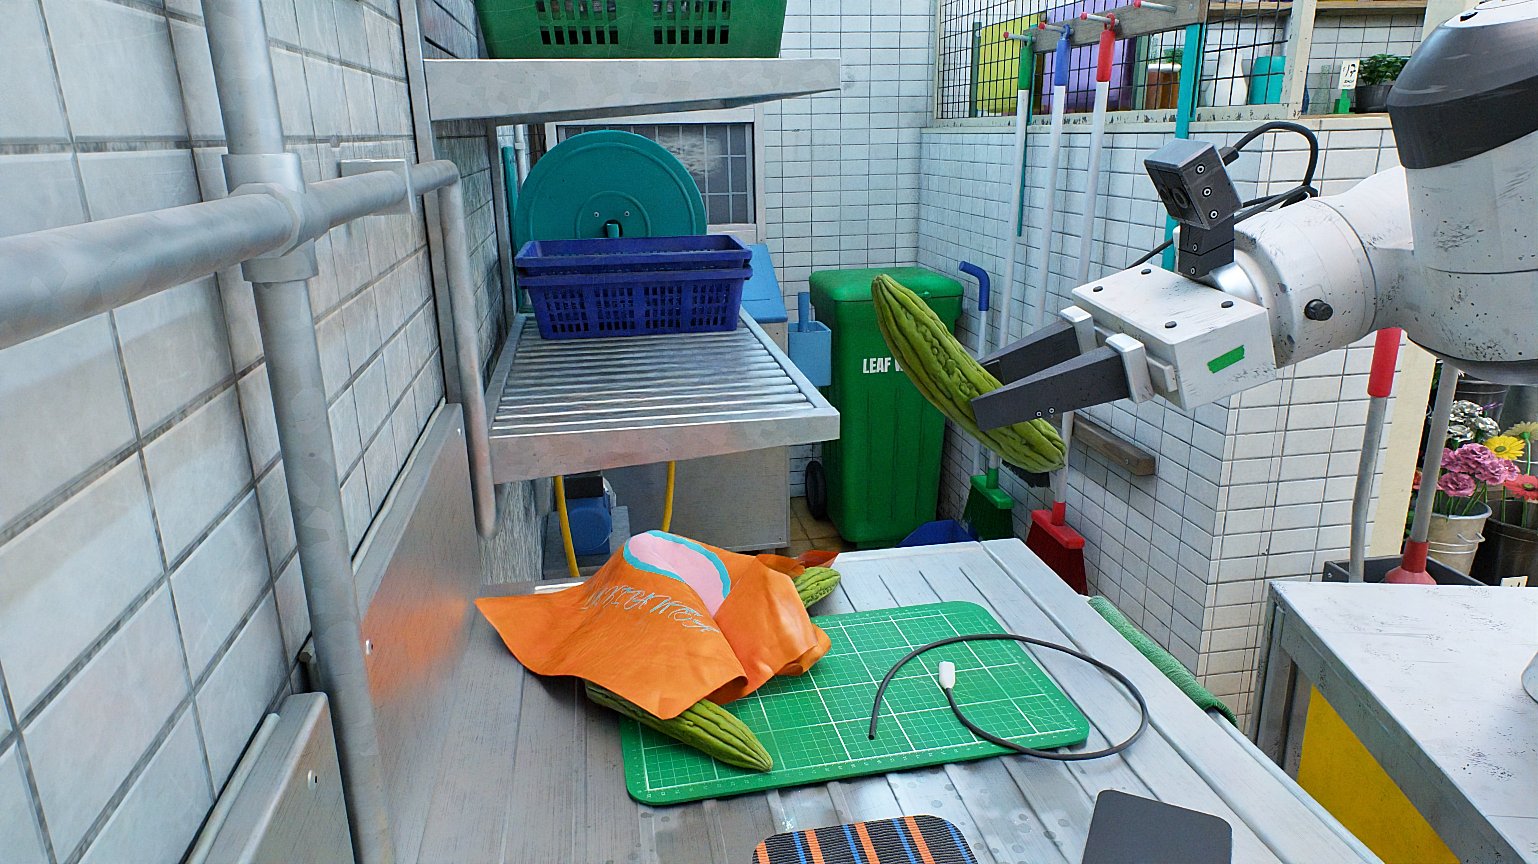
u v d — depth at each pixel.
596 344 1.494
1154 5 1.856
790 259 3.405
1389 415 1.868
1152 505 2.079
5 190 0.282
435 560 0.778
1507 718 0.799
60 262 0.232
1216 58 3.465
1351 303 0.542
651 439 1.068
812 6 3.182
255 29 0.401
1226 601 1.927
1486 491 2.338
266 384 0.484
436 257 0.976
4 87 0.286
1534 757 0.750
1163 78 2.399
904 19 3.243
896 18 3.238
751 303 2.710
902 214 3.428
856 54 3.248
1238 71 3.331
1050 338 0.603
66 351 0.307
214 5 0.393
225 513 0.422
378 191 0.575
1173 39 3.419
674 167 1.939
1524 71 0.427
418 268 0.918
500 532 1.430
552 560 2.224
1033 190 2.534
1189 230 0.566
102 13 0.347
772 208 3.344
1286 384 1.811
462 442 0.965
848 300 2.875
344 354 0.633
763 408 1.126
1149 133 1.999
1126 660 0.870
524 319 1.694
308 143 0.587
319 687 0.509
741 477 2.812
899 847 0.645
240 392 0.449
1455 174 0.463
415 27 0.916
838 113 3.292
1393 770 0.807
